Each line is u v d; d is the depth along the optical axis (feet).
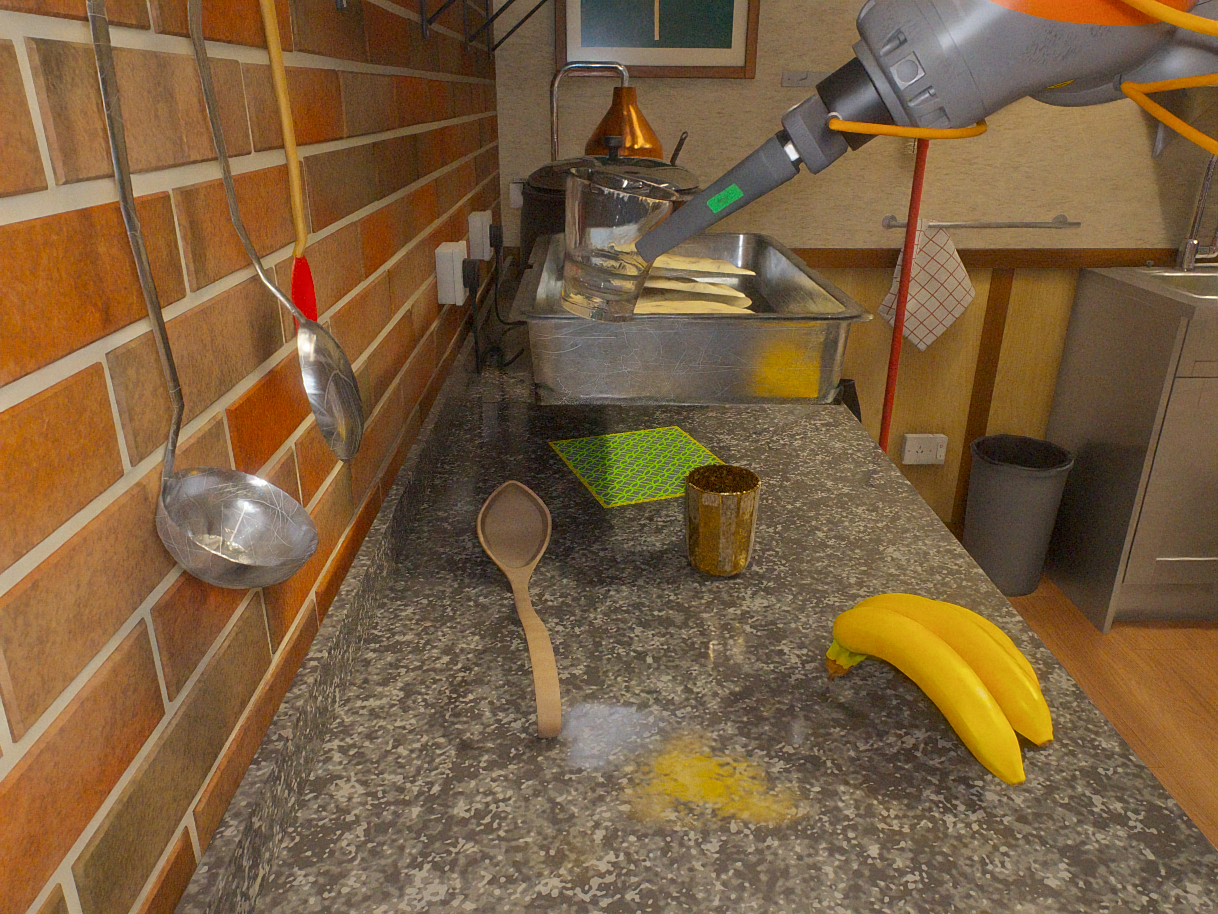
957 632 2.173
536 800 2.019
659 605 2.791
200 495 1.601
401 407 3.637
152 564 1.577
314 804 2.005
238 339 1.959
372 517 3.155
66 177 1.328
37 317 1.255
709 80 7.420
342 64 2.838
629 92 6.251
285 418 2.257
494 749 2.174
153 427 1.582
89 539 1.384
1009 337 8.300
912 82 1.727
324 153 2.614
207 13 1.816
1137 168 7.787
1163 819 1.996
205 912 1.523
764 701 2.356
